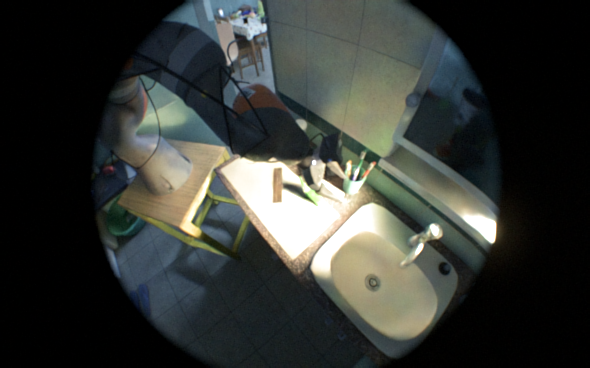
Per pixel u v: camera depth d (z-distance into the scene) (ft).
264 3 1.927
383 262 2.227
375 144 1.973
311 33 1.724
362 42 1.403
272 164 2.710
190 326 3.547
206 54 0.955
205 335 3.456
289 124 1.305
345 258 2.298
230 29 6.534
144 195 2.518
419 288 1.869
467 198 1.263
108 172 3.771
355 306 1.969
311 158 1.533
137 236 4.772
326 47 1.703
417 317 1.707
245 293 3.974
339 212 2.244
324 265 1.875
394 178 2.035
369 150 2.095
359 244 2.346
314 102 2.351
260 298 3.910
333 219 2.191
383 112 1.665
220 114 1.055
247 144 1.155
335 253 2.219
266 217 2.241
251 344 3.384
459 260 1.816
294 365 3.137
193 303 3.838
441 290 1.637
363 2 1.173
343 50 1.586
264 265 4.319
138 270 4.222
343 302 1.670
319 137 2.727
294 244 2.044
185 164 2.637
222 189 5.590
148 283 4.048
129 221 4.997
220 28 6.598
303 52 1.968
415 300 1.897
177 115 4.650
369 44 1.370
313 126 2.683
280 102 1.301
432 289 1.677
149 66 0.890
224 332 3.511
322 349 3.299
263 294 3.957
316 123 2.584
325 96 2.134
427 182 1.364
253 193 2.441
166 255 4.476
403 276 2.067
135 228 4.601
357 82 1.688
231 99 5.684
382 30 1.221
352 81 1.725
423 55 1.116
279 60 2.372
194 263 4.366
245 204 2.359
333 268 2.202
